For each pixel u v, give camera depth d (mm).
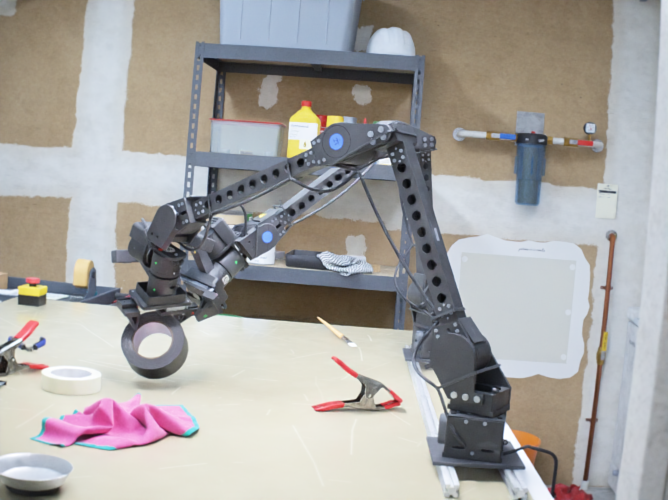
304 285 3865
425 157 2066
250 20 3434
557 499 3584
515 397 3833
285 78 3844
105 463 1216
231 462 1283
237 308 3883
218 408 1586
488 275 3822
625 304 3797
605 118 3779
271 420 1537
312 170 1514
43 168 3910
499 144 3806
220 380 1809
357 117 3833
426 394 1740
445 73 3809
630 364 3630
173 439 1369
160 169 3883
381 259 3845
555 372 3820
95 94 3889
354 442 1441
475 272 3824
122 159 3890
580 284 3804
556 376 3820
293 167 1513
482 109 3805
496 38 3793
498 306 3823
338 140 1435
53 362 1817
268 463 1294
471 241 3822
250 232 1815
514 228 3813
